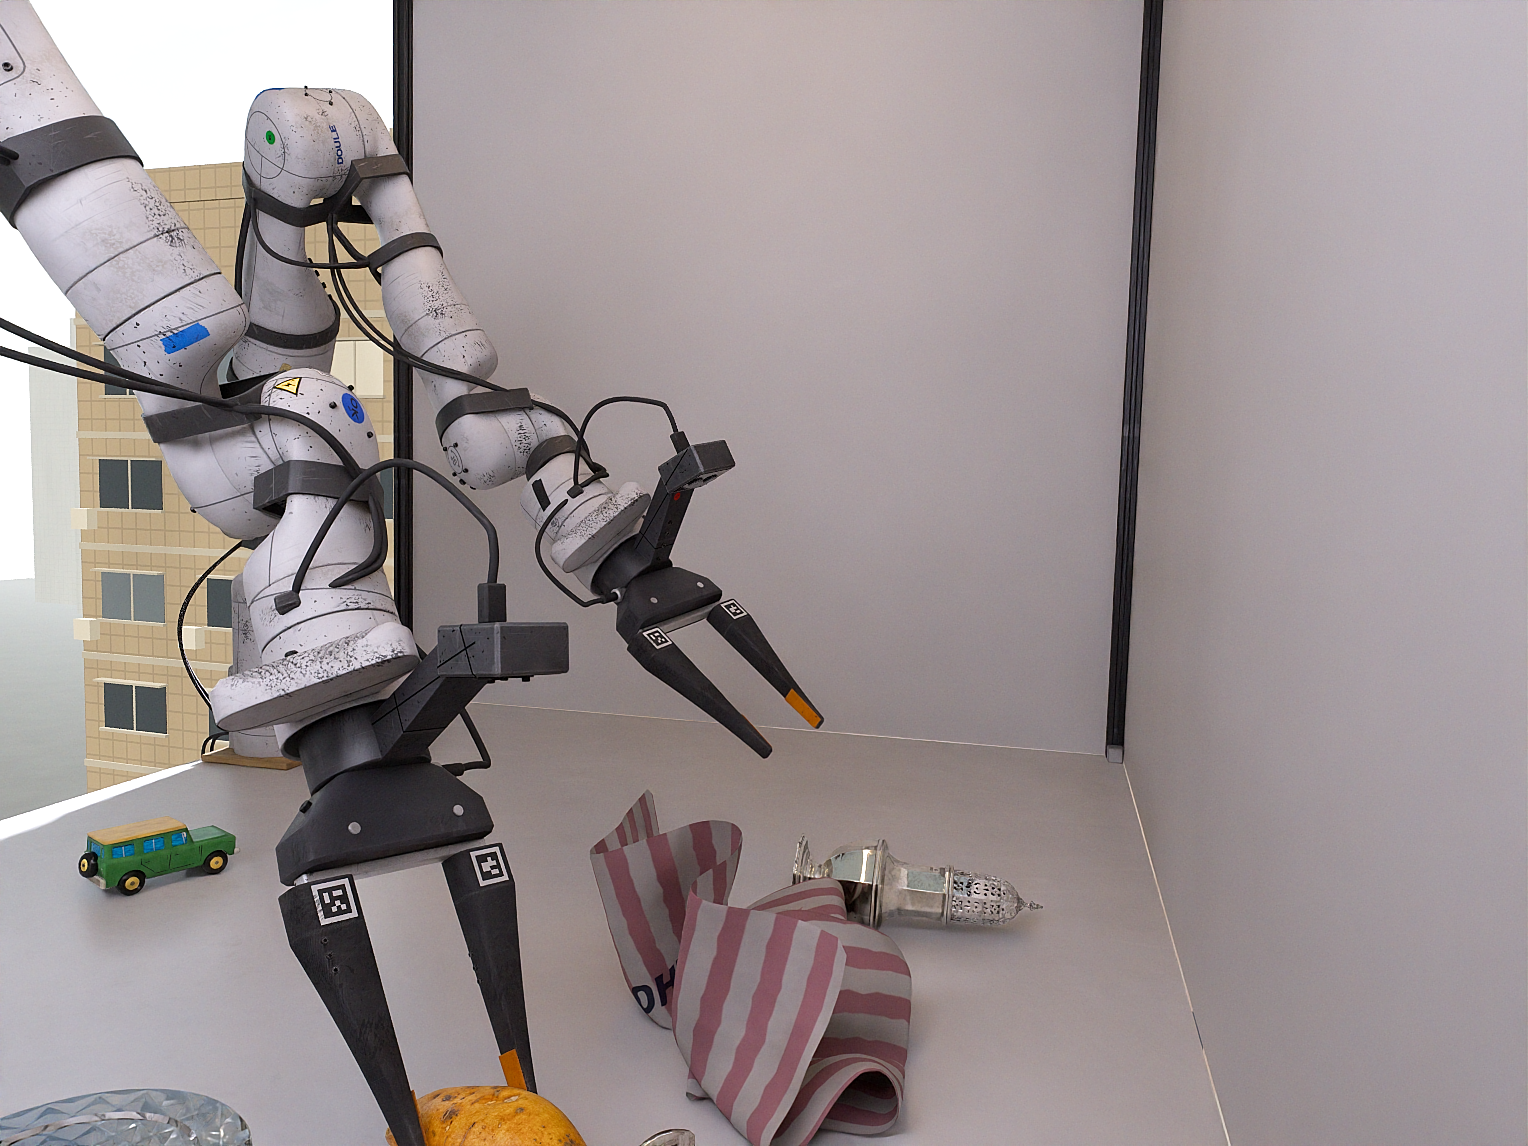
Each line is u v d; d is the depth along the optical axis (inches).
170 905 31.48
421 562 61.69
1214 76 30.63
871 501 54.89
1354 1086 13.40
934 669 54.68
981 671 54.09
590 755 50.14
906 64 52.93
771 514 56.27
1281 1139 17.00
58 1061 23.02
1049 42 51.19
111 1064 22.96
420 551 61.66
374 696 20.55
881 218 53.76
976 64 52.10
